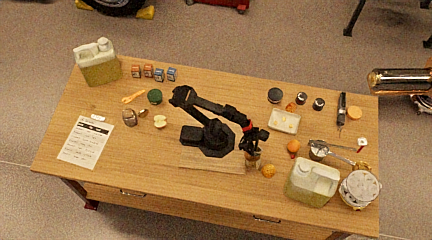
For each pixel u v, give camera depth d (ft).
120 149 6.752
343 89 10.670
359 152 6.749
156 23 11.727
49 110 10.317
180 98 5.668
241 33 11.564
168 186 6.447
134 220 8.982
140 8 11.418
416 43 11.424
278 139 6.856
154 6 12.043
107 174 6.539
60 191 9.293
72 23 11.709
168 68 7.251
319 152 6.635
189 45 11.346
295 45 11.367
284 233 8.150
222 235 8.835
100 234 8.831
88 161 6.630
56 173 6.542
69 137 6.837
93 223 8.945
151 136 6.871
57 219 8.984
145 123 6.990
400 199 9.245
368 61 11.113
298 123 6.905
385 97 10.558
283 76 10.859
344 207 6.299
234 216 8.310
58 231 8.858
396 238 8.824
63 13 11.892
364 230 6.130
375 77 9.370
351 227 6.151
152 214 9.049
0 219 8.977
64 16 11.836
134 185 6.452
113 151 6.734
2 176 9.459
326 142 6.526
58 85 10.682
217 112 5.740
